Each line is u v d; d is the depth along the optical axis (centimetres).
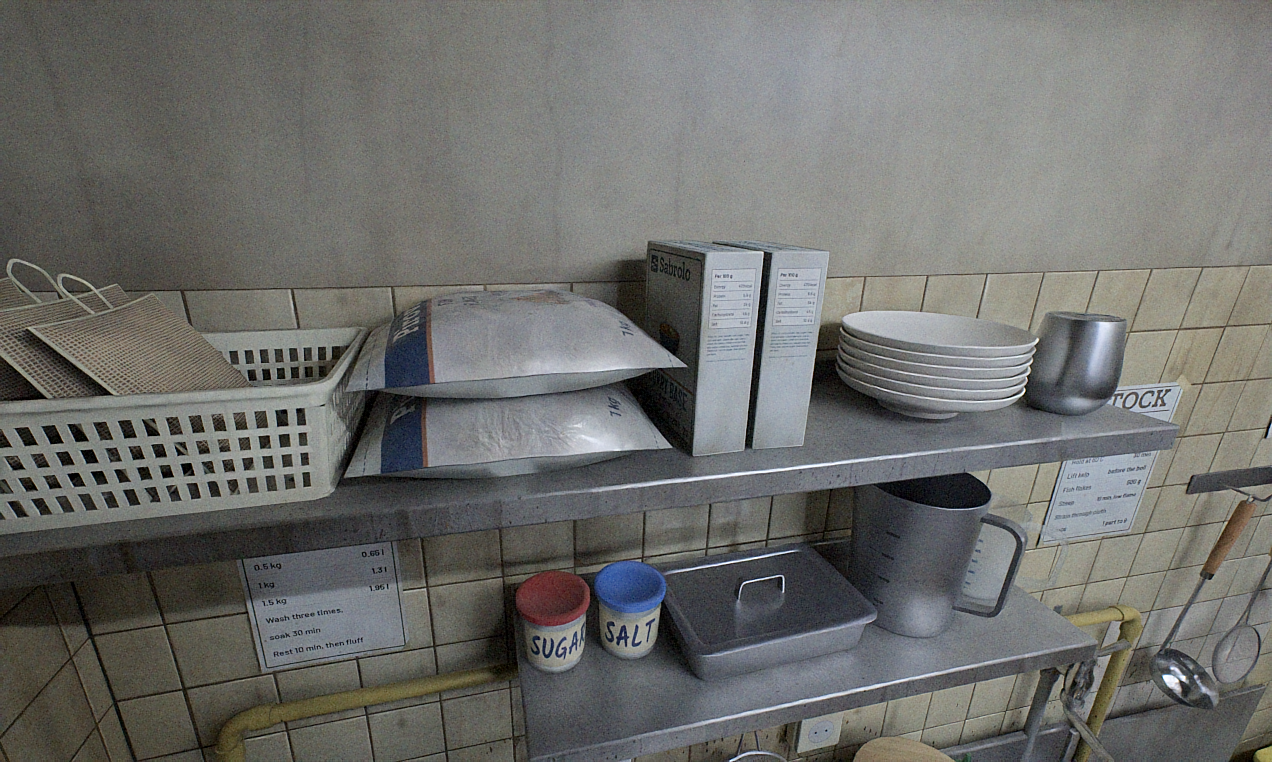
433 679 72.4
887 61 64.7
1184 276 86.3
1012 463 56.8
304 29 51.0
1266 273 90.2
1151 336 88.9
